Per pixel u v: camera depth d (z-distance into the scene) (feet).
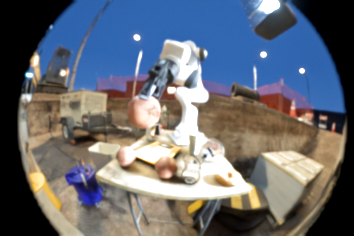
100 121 6.353
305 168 1.342
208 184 0.873
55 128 5.190
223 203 1.968
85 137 6.772
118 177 0.770
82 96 4.710
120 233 1.143
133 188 0.694
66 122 4.301
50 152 2.248
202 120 4.878
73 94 4.532
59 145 3.561
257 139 4.971
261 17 0.337
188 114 2.272
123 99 11.085
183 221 2.069
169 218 2.143
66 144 4.217
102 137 7.930
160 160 0.896
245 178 4.108
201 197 0.712
